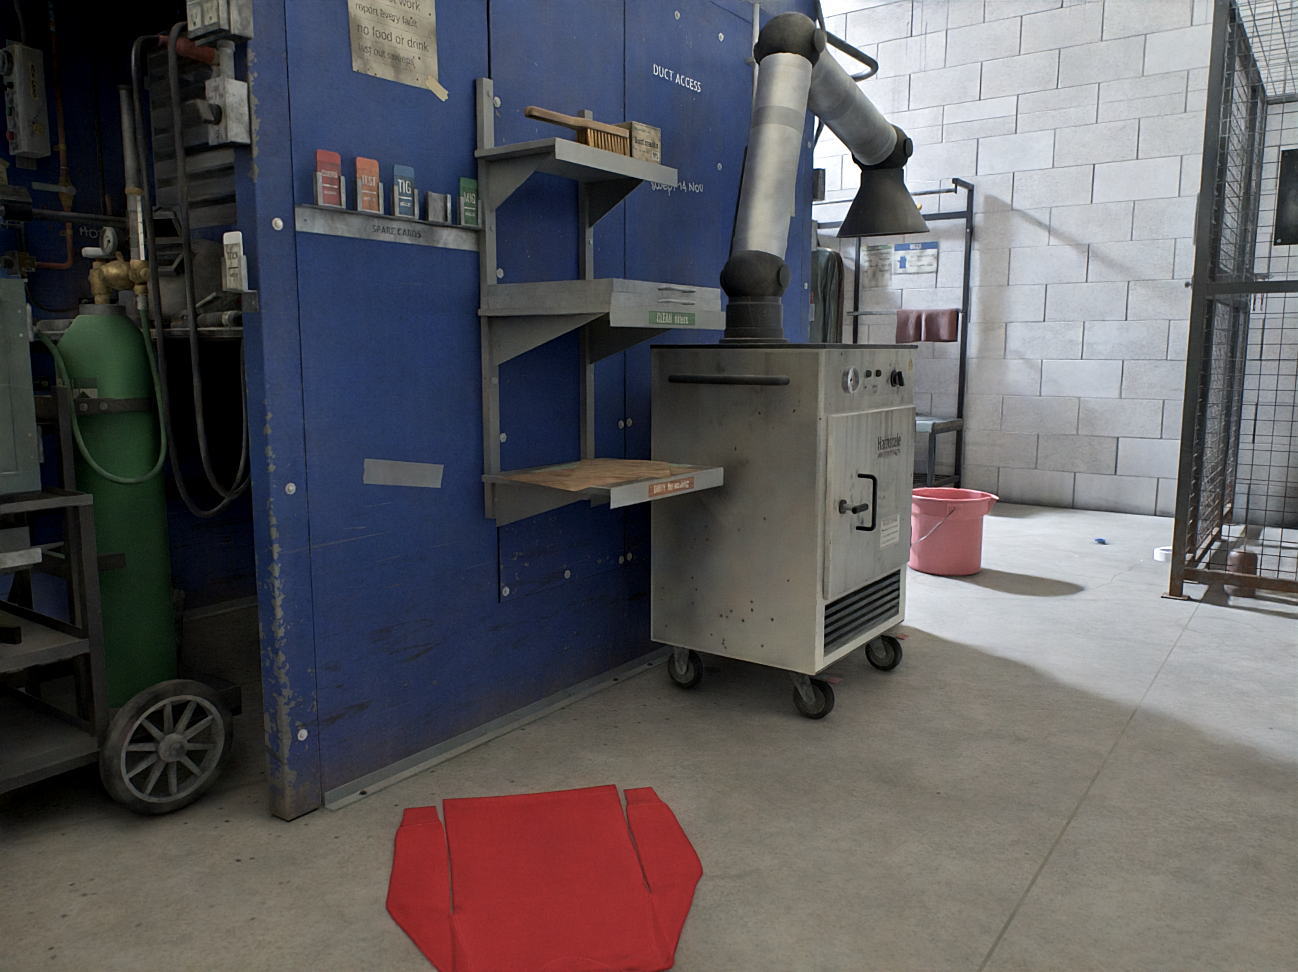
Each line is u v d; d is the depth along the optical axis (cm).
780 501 222.5
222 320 204.7
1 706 195.9
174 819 180.8
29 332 166.8
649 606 268.8
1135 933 145.7
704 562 236.7
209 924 147.8
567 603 239.6
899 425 247.4
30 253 268.8
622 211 243.9
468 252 203.7
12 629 176.2
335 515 181.9
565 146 188.7
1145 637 295.5
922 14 552.2
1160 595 346.0
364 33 178.4
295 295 171.3
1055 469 537.0
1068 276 522.4
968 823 179.5
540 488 204.4
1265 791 192.5
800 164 319.2
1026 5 519.9
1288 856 167.9
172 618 202.8
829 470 217.5
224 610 323.6
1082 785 195.1
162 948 141.9
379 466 189.3
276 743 178.1
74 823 179.3
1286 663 271.1
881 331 586.9
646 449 260.6
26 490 168.5
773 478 223.0
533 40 213.4
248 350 169.6
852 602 240.8
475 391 208.5
